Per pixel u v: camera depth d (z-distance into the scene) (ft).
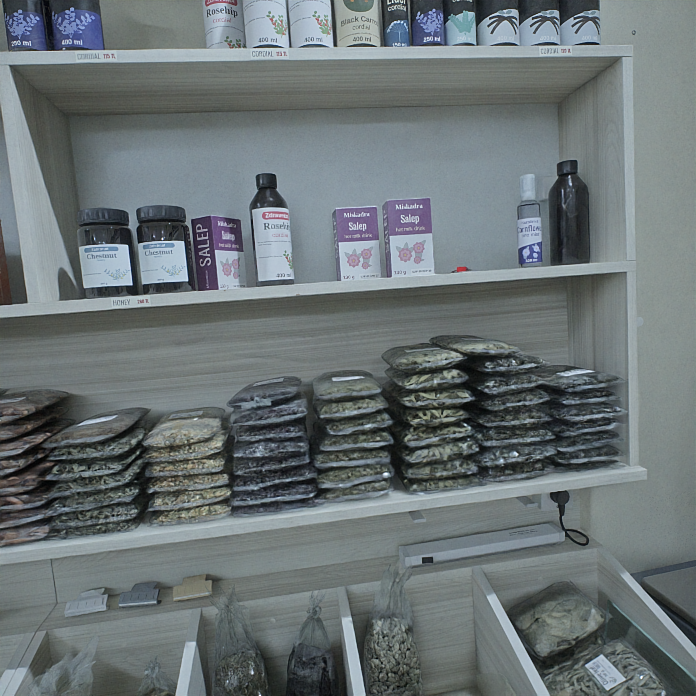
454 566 3.142
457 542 3.234
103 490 2.491
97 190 2.903
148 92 2.619
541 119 3.225
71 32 2.285
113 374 2.980
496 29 2.561
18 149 2.262
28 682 2.571
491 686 2.947
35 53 2.234
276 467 2.532
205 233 2.647
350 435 2.614
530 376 2.698
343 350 3.156
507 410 2.740
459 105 3.144
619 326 2.826
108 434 2.401
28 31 2.269
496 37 2.565
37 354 2.911
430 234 2.599
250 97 2.783
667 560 3.696
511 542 3.207
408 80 2.715
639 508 3.622
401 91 2.857
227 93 2.707
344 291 2.524
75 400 2.964
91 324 2.936
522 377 2.690
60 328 2.915
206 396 3.066
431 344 3.091
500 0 2.541
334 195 3.091
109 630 2.851
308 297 3.095
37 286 2.327
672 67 3.342
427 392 2.624
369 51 2.431
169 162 2.943
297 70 2.498
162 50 2.304
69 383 2.950
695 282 3.514
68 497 2.478
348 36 2.474
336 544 3.270
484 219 3.235
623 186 2.693
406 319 3.193
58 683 2.838
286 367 3.117
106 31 2.855
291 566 3.242
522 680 2.495
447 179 3.178
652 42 3.306
